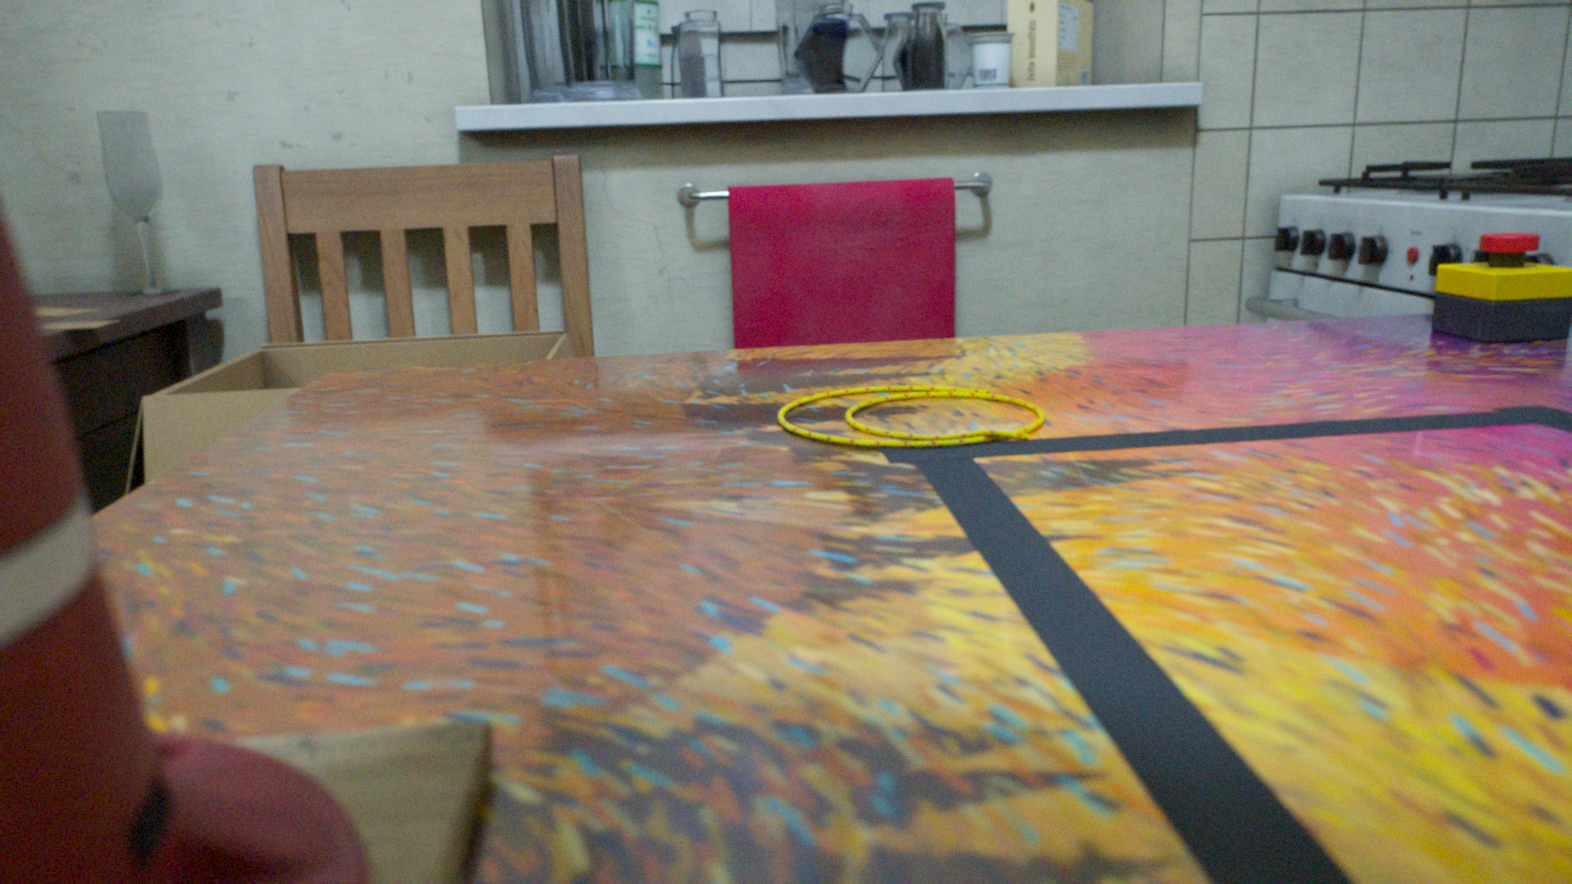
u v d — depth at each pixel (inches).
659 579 17.32
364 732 11.96
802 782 11.57
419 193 56.09
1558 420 24.70
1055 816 10.82
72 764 7.05
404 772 11.13
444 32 56.41
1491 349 33.03
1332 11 60.10
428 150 57.72
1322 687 13.16
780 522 19.80
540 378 34.00
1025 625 15.16
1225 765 11.58
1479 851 10.06
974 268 61.82
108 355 48.69
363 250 58.65
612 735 12.66
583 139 58.28
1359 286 54.24
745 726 12.75
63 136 56.00
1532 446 22.80
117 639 8.03
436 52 56.60
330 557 18.86
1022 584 16.57
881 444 24.45
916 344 37.53
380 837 10.06
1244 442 23.90
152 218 57.33
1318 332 36.98
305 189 55.59
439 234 58.80
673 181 59.22
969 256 61.63
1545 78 62.01
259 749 11.68
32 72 55.16
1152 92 58.64
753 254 57.81
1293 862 9.99
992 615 15.53
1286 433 24.45
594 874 10.20
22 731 6.67
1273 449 23.29
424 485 22.95
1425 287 49.65
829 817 10.94
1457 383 28.75
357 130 57.18
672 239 59.95
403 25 56.15
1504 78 61.81
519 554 18.67
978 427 26.04
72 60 55.19
